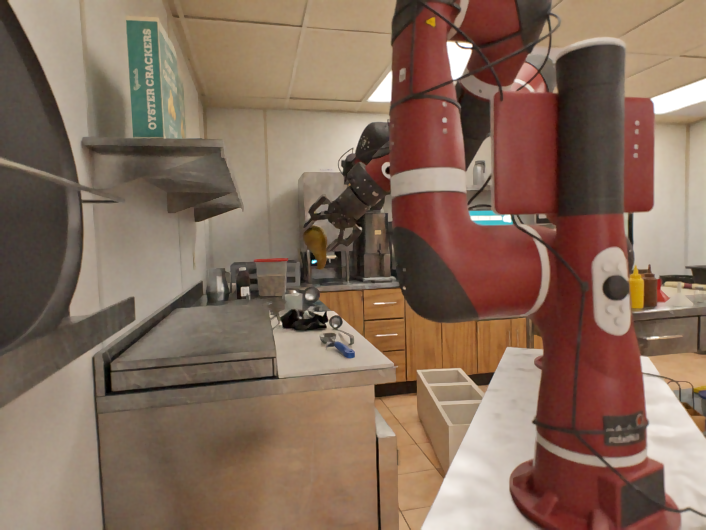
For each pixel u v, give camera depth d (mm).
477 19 633
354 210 1079
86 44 1059
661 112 4330
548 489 592
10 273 555
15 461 685
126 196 1350
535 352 1393
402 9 610
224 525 1097
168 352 1119
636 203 632
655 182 4760
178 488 1067
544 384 609
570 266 579
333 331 1603
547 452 597
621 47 550
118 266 1241
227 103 3631
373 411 1169
